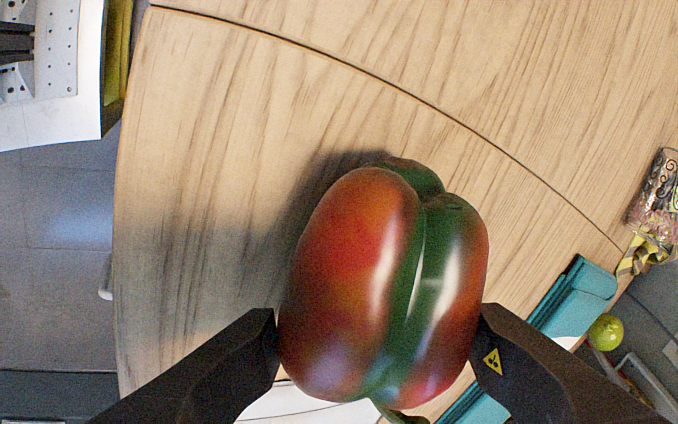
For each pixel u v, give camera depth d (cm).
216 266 13.2
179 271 12.7
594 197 19.7
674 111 16.3
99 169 86.5
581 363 7.6
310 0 7.7
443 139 12.7
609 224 23.5
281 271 14.6
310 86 9.7
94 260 105.2
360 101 10.6
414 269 8.8
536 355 8.3
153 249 11.6
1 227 81.8
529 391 8.5
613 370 41.7
